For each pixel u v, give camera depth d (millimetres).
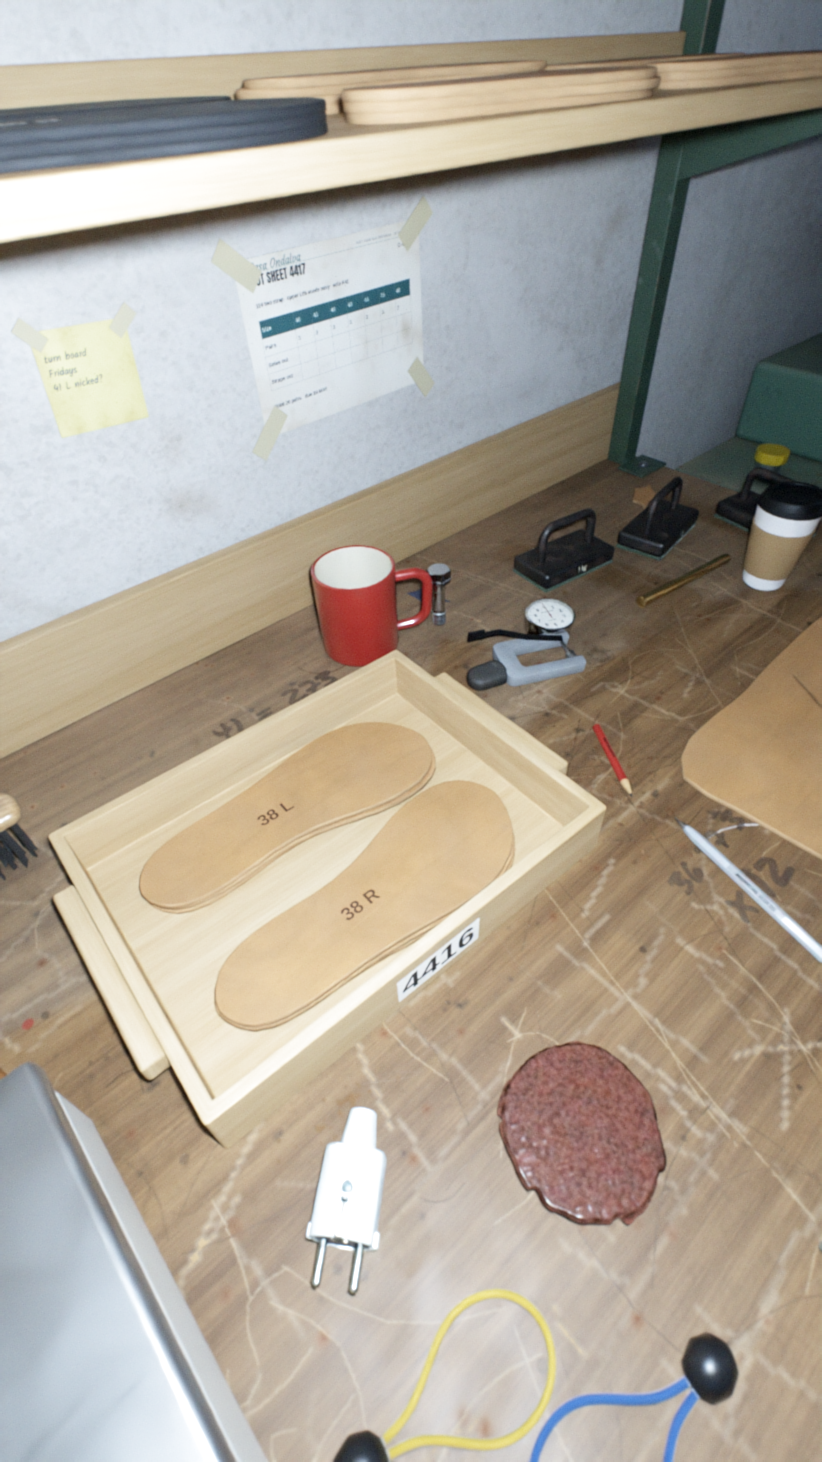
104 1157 369
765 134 694
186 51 483
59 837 499
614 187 810
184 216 534
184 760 619
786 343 1291
